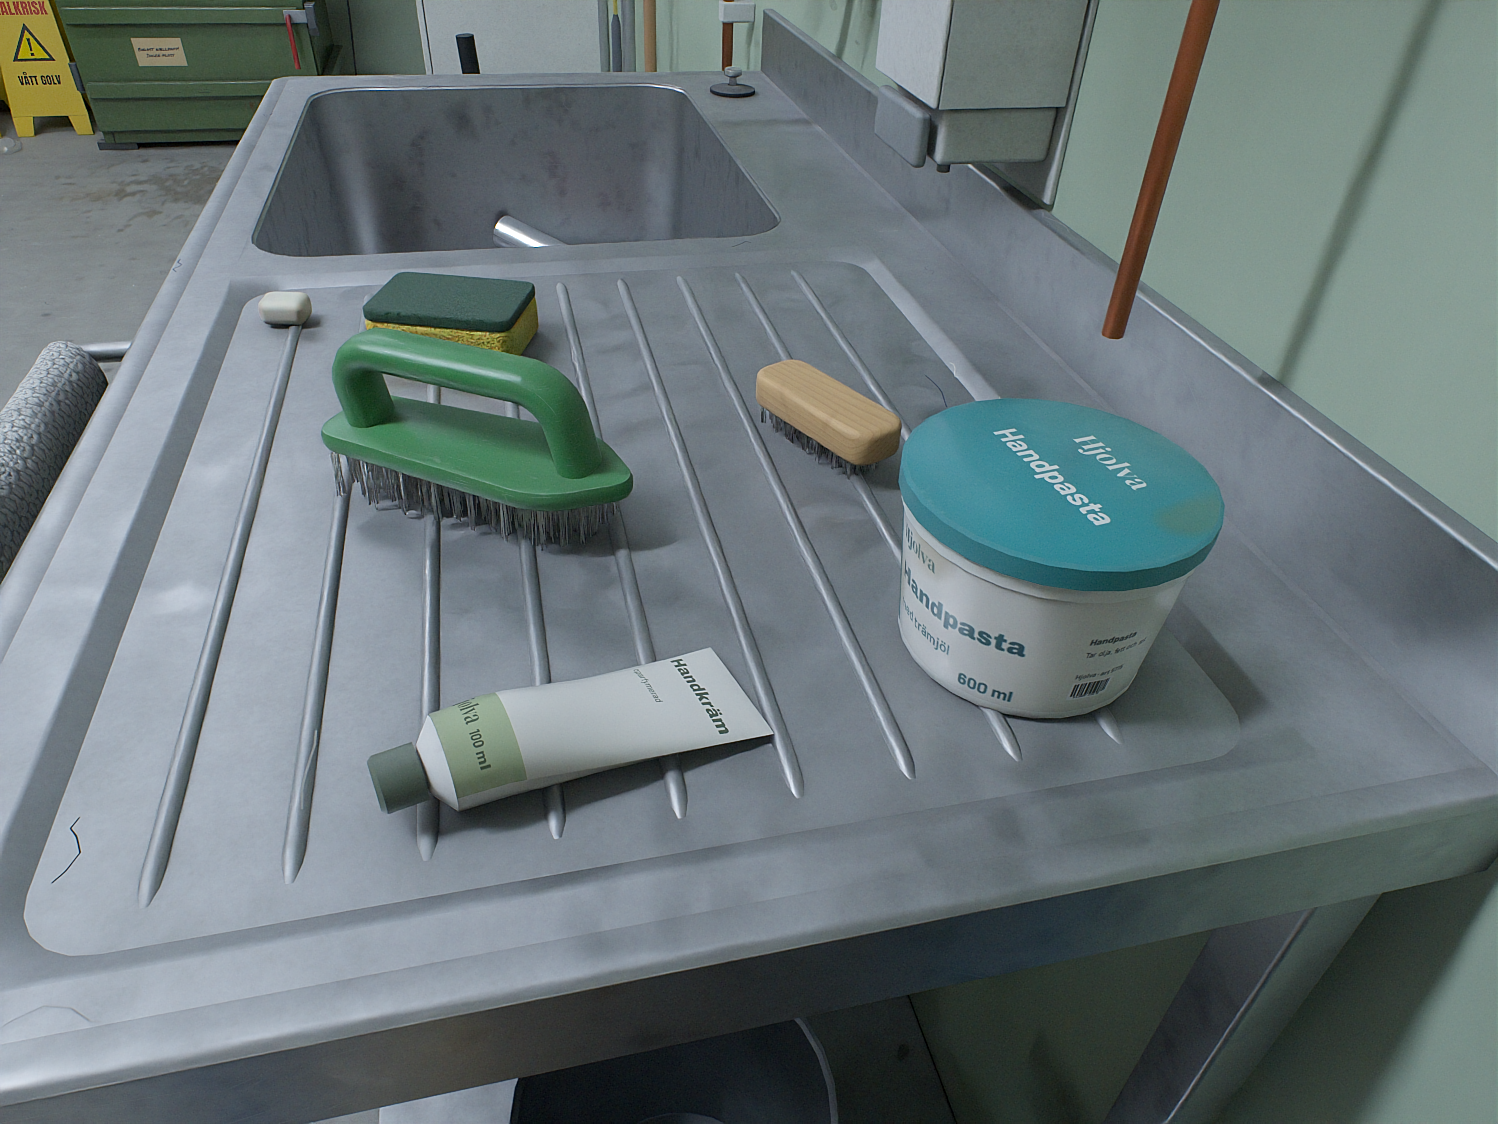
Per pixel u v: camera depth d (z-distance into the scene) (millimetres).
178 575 465
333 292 720
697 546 498
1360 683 429
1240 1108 590
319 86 1147
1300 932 437
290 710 402
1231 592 475
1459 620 397
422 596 460
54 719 385
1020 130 648
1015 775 390
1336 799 377
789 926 326
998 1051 933
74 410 631
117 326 2639
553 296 729
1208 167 526
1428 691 415
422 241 1265
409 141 1197
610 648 438
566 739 360
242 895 336
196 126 3769
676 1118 985
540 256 771
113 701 402
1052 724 412
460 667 425
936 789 383
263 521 501
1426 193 405
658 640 443
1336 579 456
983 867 347
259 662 423
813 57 1082
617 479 472
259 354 641
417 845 354
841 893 337
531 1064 329
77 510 491
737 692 412
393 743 391
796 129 1081
